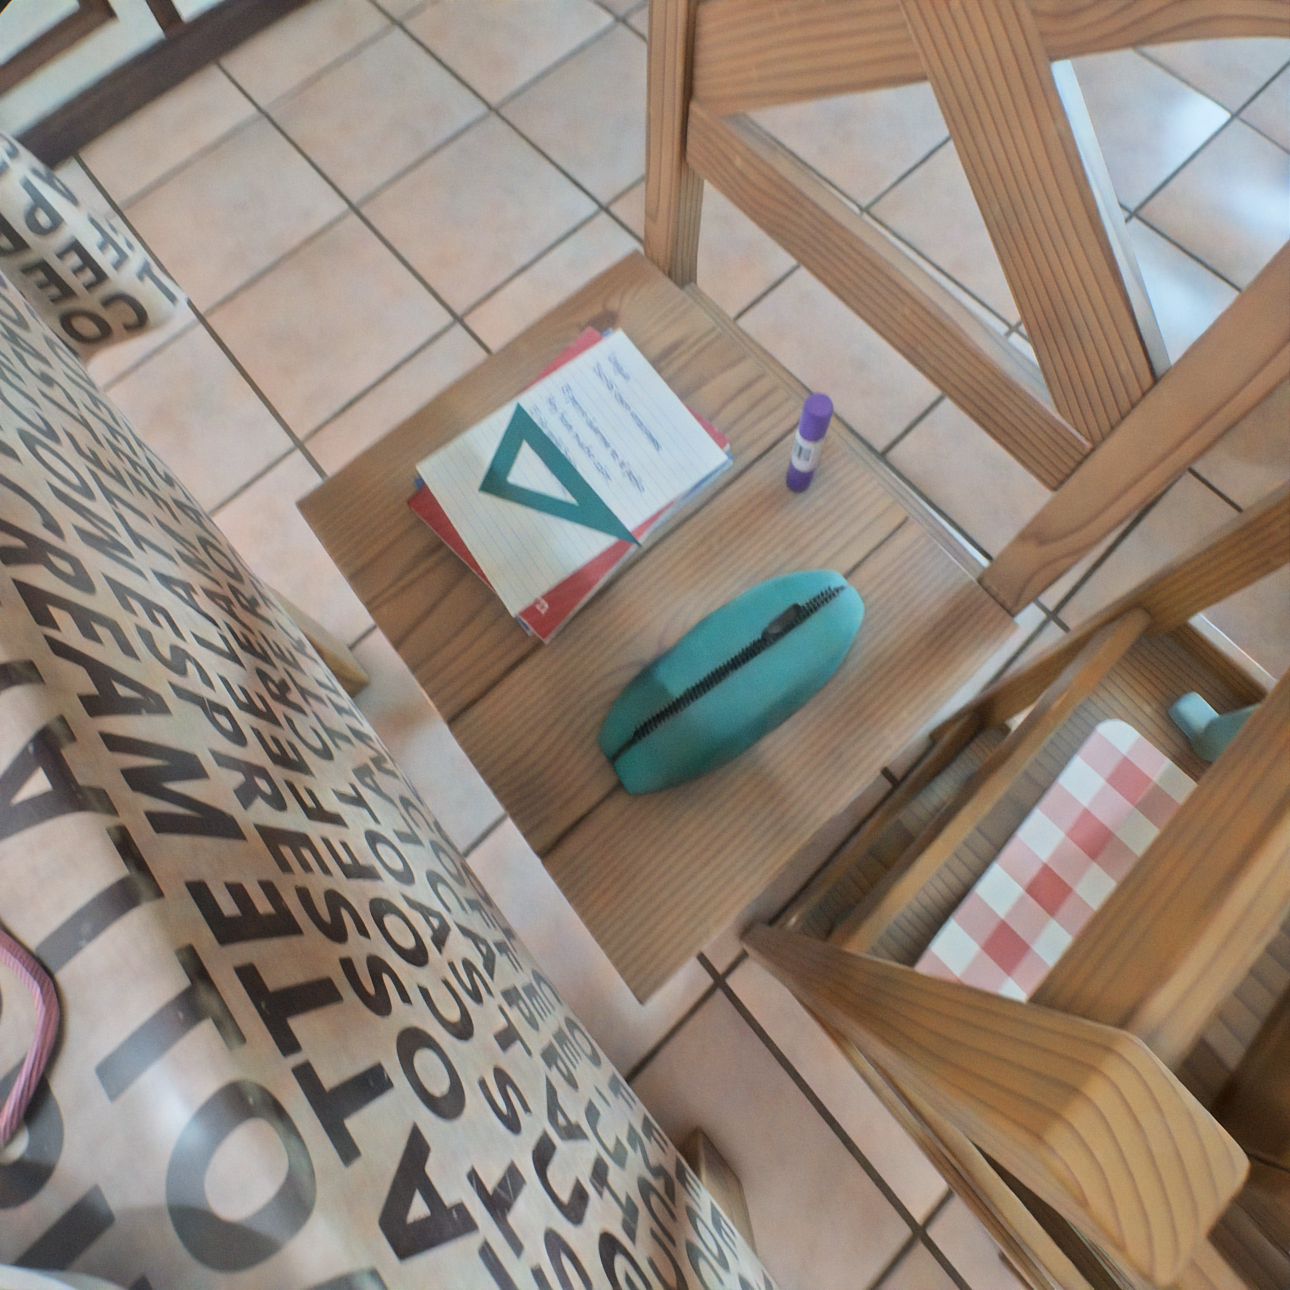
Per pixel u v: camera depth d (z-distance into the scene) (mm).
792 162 461
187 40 1332
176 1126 137
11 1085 140
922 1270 760
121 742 180
